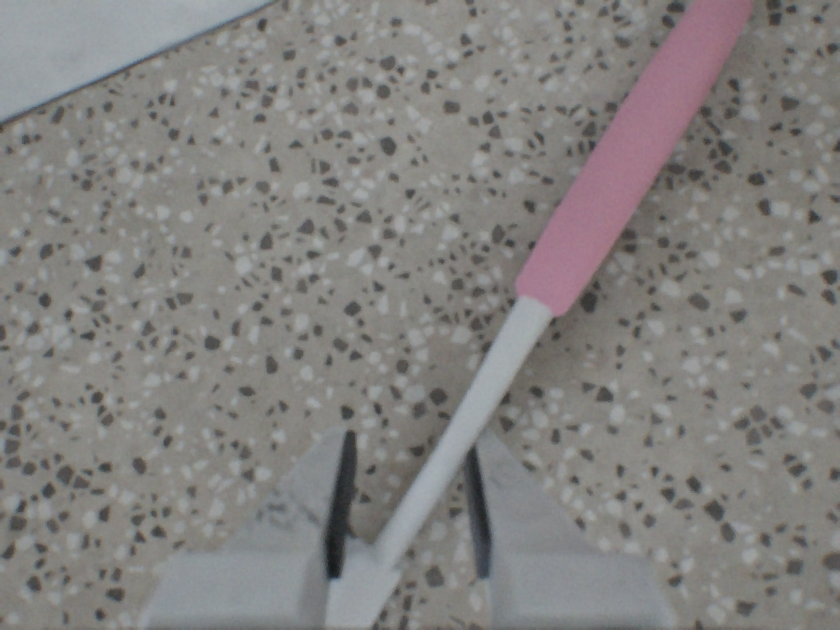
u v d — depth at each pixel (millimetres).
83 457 129
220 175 136
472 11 138
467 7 138
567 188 130
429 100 135
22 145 140
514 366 112
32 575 126
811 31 132
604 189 114
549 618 68
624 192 115
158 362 131
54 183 138
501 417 124
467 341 127
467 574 120
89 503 127
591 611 69
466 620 119
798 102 130
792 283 124
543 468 122
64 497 128
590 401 123
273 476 125
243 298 131
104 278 134
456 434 108
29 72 134
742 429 121
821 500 118
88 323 133
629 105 120
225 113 138
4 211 138
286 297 131
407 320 128
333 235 132
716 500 119
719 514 119
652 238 127
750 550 117
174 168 137
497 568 76
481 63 136
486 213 131
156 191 137
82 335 133
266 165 136
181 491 126
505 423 124
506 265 129
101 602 124
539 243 117
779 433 120
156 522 126
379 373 127
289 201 134
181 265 134
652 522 119
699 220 127
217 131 138
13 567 126
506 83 135
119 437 129
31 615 124
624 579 73
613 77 133
